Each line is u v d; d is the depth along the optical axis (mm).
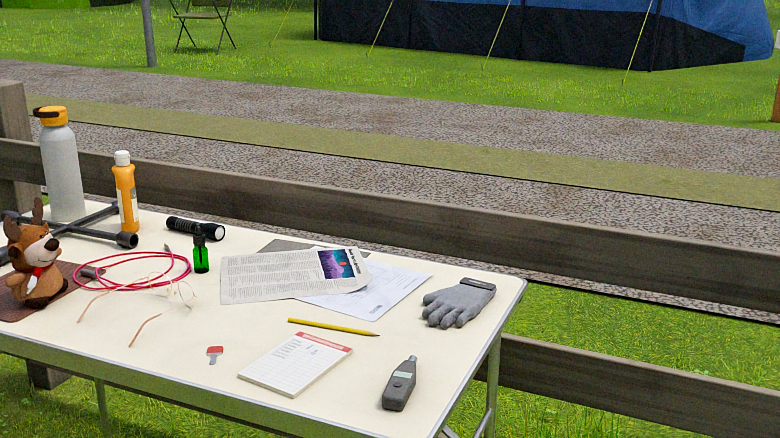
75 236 1618
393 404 1024
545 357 1576
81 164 1941
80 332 1230
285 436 1959
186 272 1449
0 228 1660
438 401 1052
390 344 1197
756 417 1435
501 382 1639
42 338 1212
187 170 1805
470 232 1553
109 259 1505
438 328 1247
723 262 1367
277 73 7685
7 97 2044
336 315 1288
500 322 1267
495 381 1455
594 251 1458
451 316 1249
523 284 1405
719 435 1477
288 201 1714
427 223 1587
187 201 1837
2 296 1343
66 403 2276
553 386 1591
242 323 1260
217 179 1777
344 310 1302
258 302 1332
